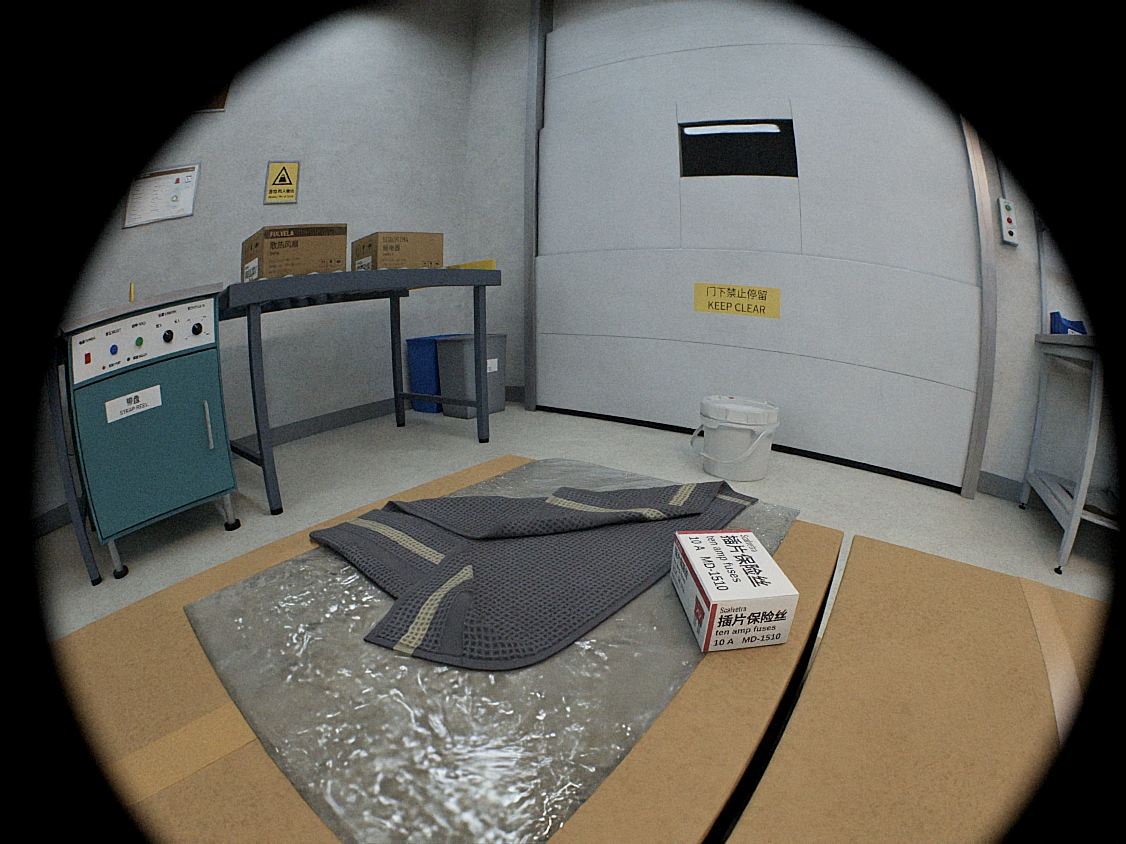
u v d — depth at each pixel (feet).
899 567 1.483
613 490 2.184
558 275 8.401
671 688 1.036
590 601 1.346
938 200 4.397
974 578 1.359
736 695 0.999
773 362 6.756
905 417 5.779
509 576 1.468
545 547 1.645
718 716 0.944
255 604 1.272
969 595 1.264
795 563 1.550
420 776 0.789
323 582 1.424
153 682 0.859
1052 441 4.605
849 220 5.400
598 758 0.853
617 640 1.206
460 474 2.390
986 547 4.009
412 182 8.436
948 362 5.123
